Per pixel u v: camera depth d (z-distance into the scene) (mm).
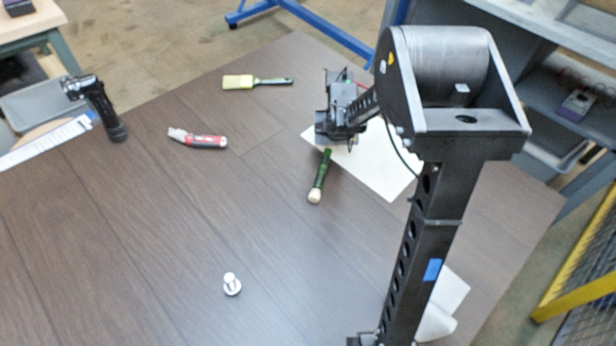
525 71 1463
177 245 727
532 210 817
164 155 873
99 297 656
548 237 1590
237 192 814
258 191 818
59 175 823
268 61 1131
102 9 2637
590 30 1036
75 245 718
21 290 658
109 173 833
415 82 286
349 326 643
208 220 766
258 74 1088
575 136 1806
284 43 1198
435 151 249
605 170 1093
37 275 677
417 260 317
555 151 1910
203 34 2486
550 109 1433
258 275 695
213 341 618
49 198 784
